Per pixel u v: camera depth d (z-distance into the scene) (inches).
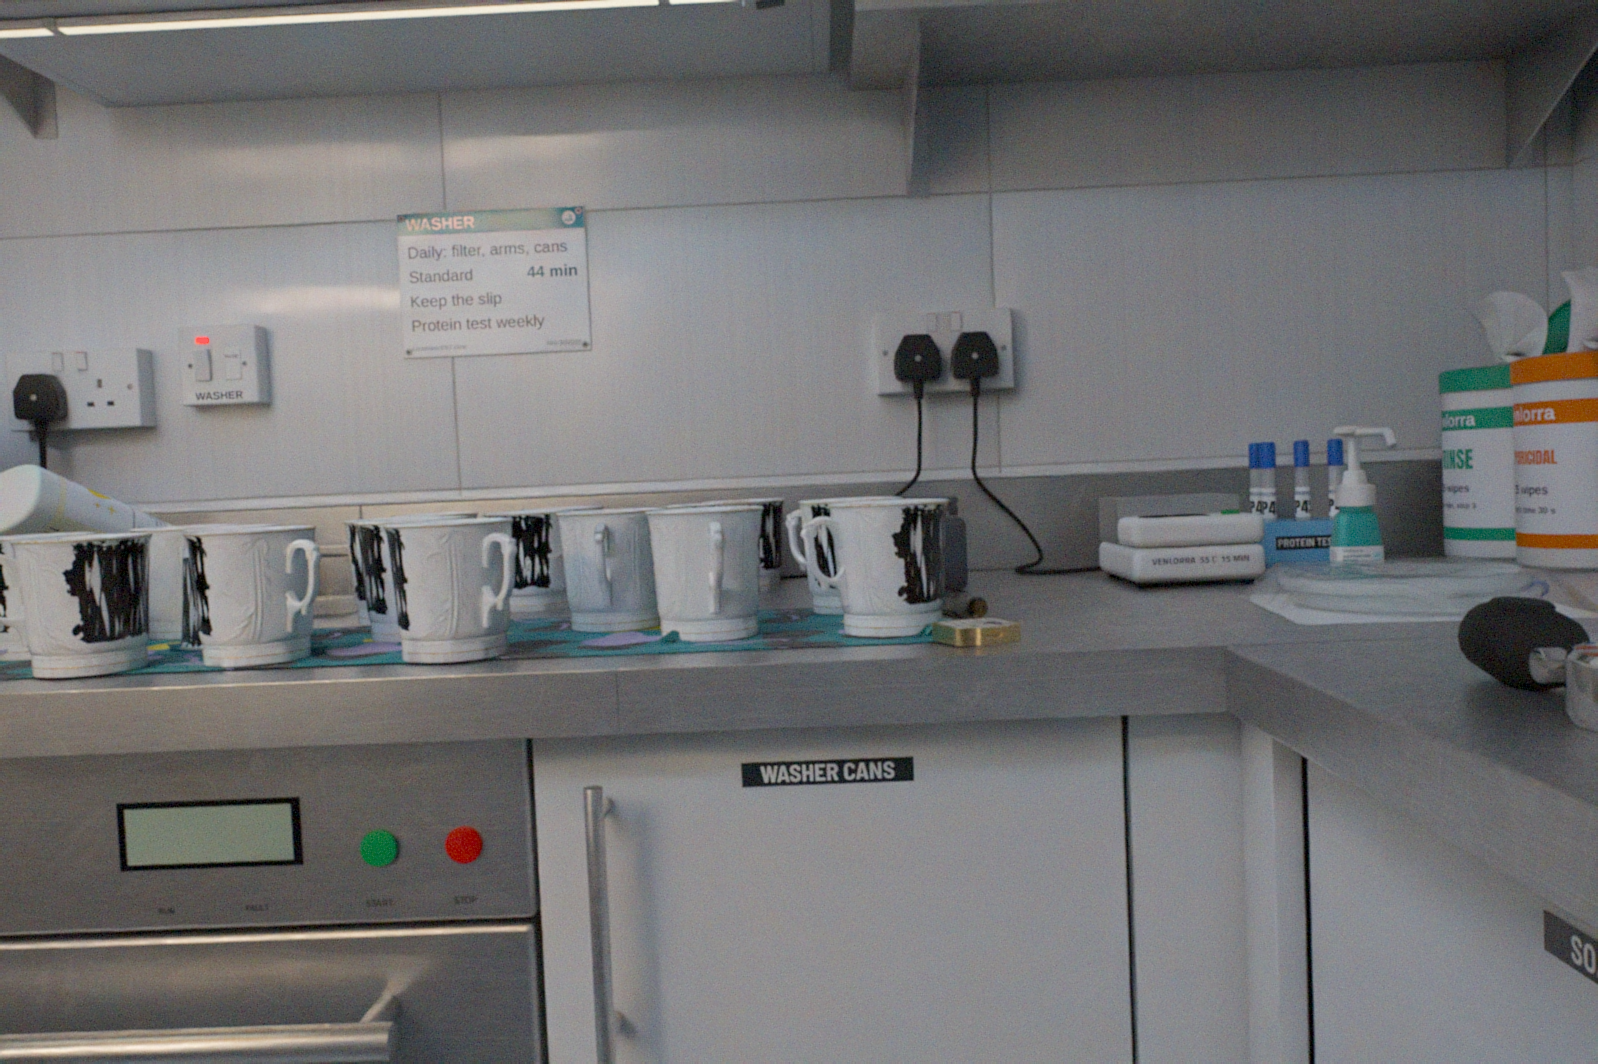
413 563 31.71
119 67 49.66
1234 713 29.00
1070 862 31.55
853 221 54.29
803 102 54.11
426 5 44.01
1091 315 54.26
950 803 31.55
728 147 54.26
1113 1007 31.69
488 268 54.57
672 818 31.70
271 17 44.24
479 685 30.06
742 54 51.25
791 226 54.35
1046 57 50.58
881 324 53.23
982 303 54.33
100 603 32.28
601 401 54.84
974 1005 31.76
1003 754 31.47
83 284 55.06
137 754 31.90
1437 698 22.28
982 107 53.97
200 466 55.31
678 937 31.83
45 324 55.17
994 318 53.12
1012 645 31.13
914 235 54.26
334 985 32.06
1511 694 22.35
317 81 52.35
